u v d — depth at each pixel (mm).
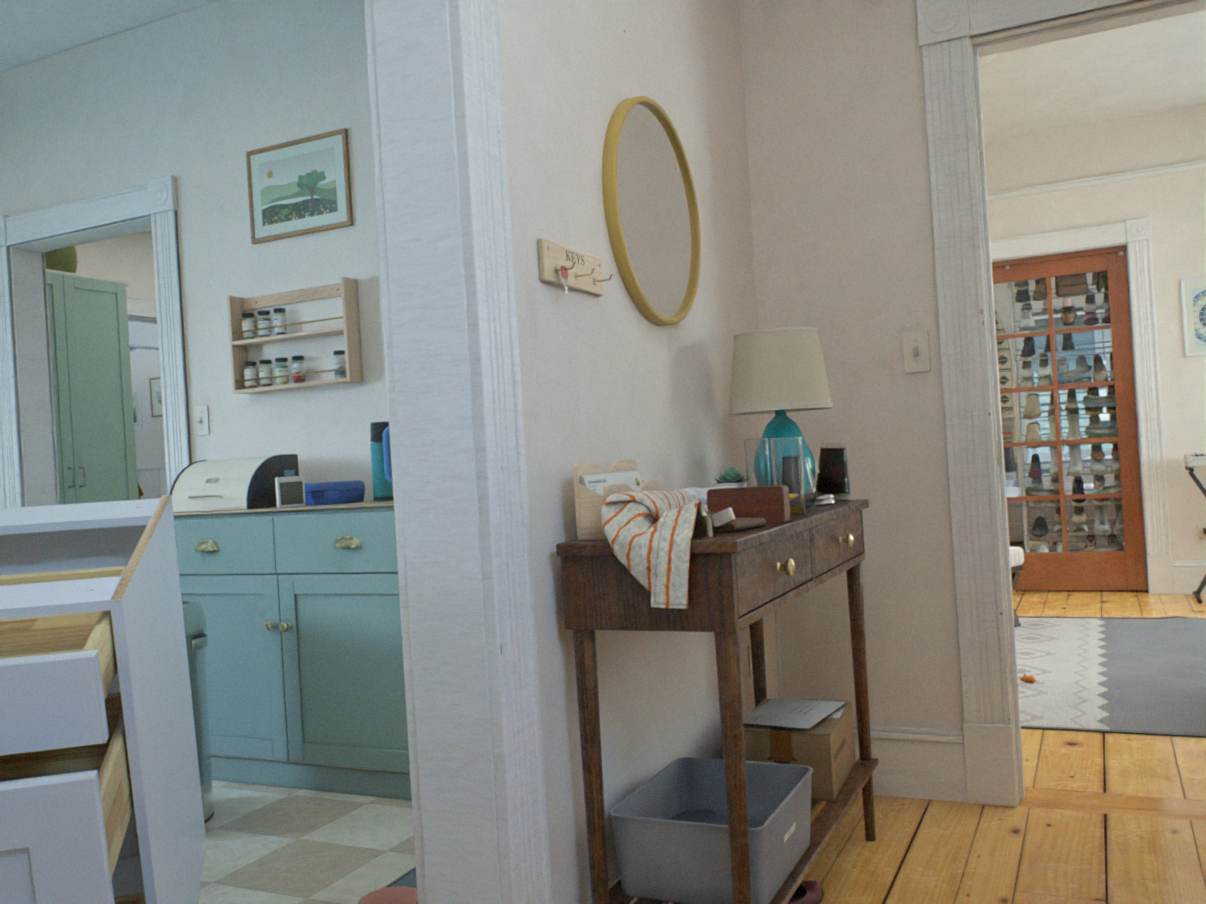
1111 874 2280
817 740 2279
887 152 2852
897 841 2542
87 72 4187
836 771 2314
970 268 2751
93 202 4163
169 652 1842
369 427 3624
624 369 2141
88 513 1851
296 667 3235
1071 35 2764
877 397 2878
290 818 2990
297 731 3238
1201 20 4657
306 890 2462
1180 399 5967
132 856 2096
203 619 3039
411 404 1653
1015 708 2777
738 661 1678
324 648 3194
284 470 3402
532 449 1774
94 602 1462
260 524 3285
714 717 2503
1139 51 4995
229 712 3368
